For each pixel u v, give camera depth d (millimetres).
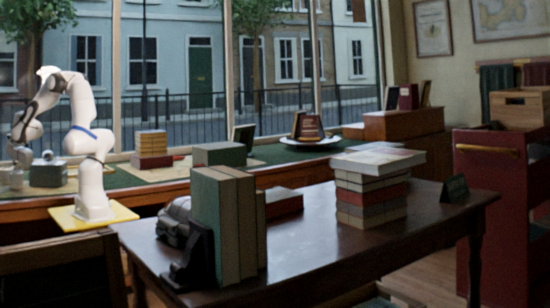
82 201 1857
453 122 4156
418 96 3816
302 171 2940
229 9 3757
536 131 1752
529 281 1594
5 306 842
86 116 1971
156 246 1161
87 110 1987
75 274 961
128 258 1298
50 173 2321
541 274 1815
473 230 1425
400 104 3834
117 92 3150
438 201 1436
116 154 3069
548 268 1858
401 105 3824
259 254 1010
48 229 2633
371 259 1166
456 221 1392
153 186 2378
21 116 2121
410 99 3754
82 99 1998
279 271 987
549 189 1921
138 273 1251
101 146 1968
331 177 3063
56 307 904
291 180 2882
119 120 3124
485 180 1818
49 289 912
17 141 2106
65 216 1860
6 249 911
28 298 877
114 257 1027
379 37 4688
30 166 2321
